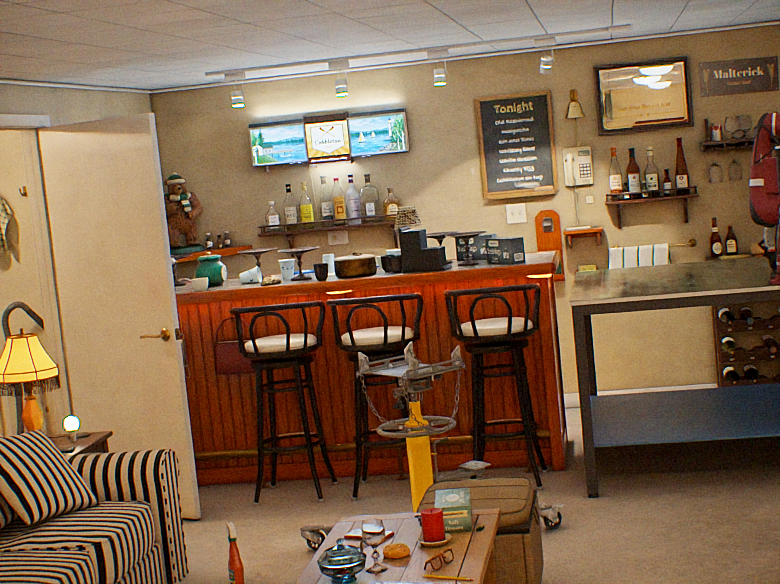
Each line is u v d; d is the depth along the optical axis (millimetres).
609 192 8227
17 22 4284
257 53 6515
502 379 7026
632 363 8327
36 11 4055
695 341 8252
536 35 7184
